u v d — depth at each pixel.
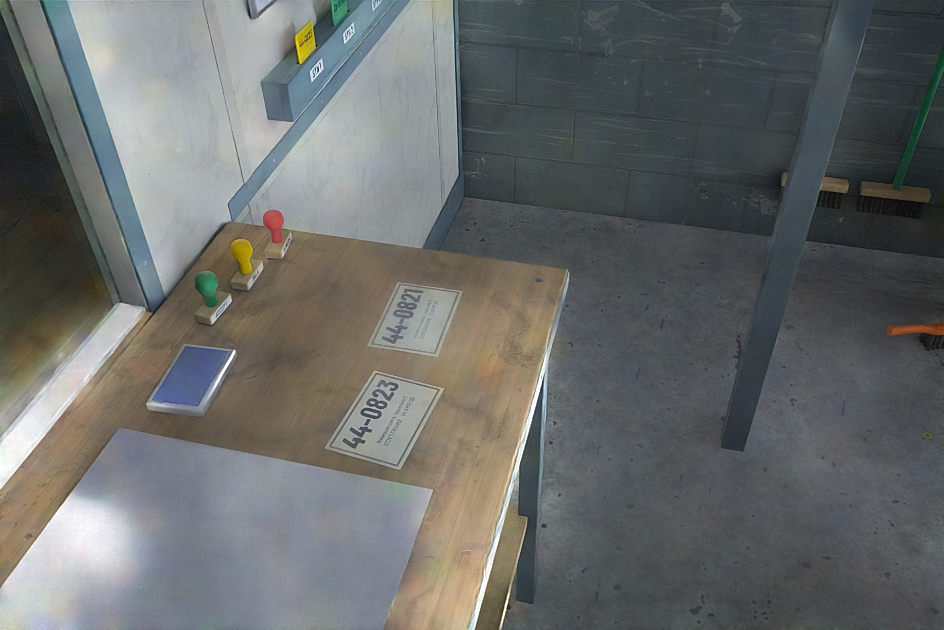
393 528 1.005
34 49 1.040
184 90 1.311
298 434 1.120
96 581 0.958
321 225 1.916
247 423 1.135
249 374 1.204
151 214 1.276
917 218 2.709
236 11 1.424
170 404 1.144
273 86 1.539
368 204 2.197
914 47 2.460
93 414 1.151
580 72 2.757
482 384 1.183
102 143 1.133
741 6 2.504
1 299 1.335
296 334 1.265
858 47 1.530
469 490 1.048
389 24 2.140
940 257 2.867
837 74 1.570
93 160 1.134
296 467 1.075
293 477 1.063
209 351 1.216
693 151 2.839
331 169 1.923
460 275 1.363
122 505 1.035
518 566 1.853
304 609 0.929
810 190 1.731
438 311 1.296
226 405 1.160
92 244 1.240
